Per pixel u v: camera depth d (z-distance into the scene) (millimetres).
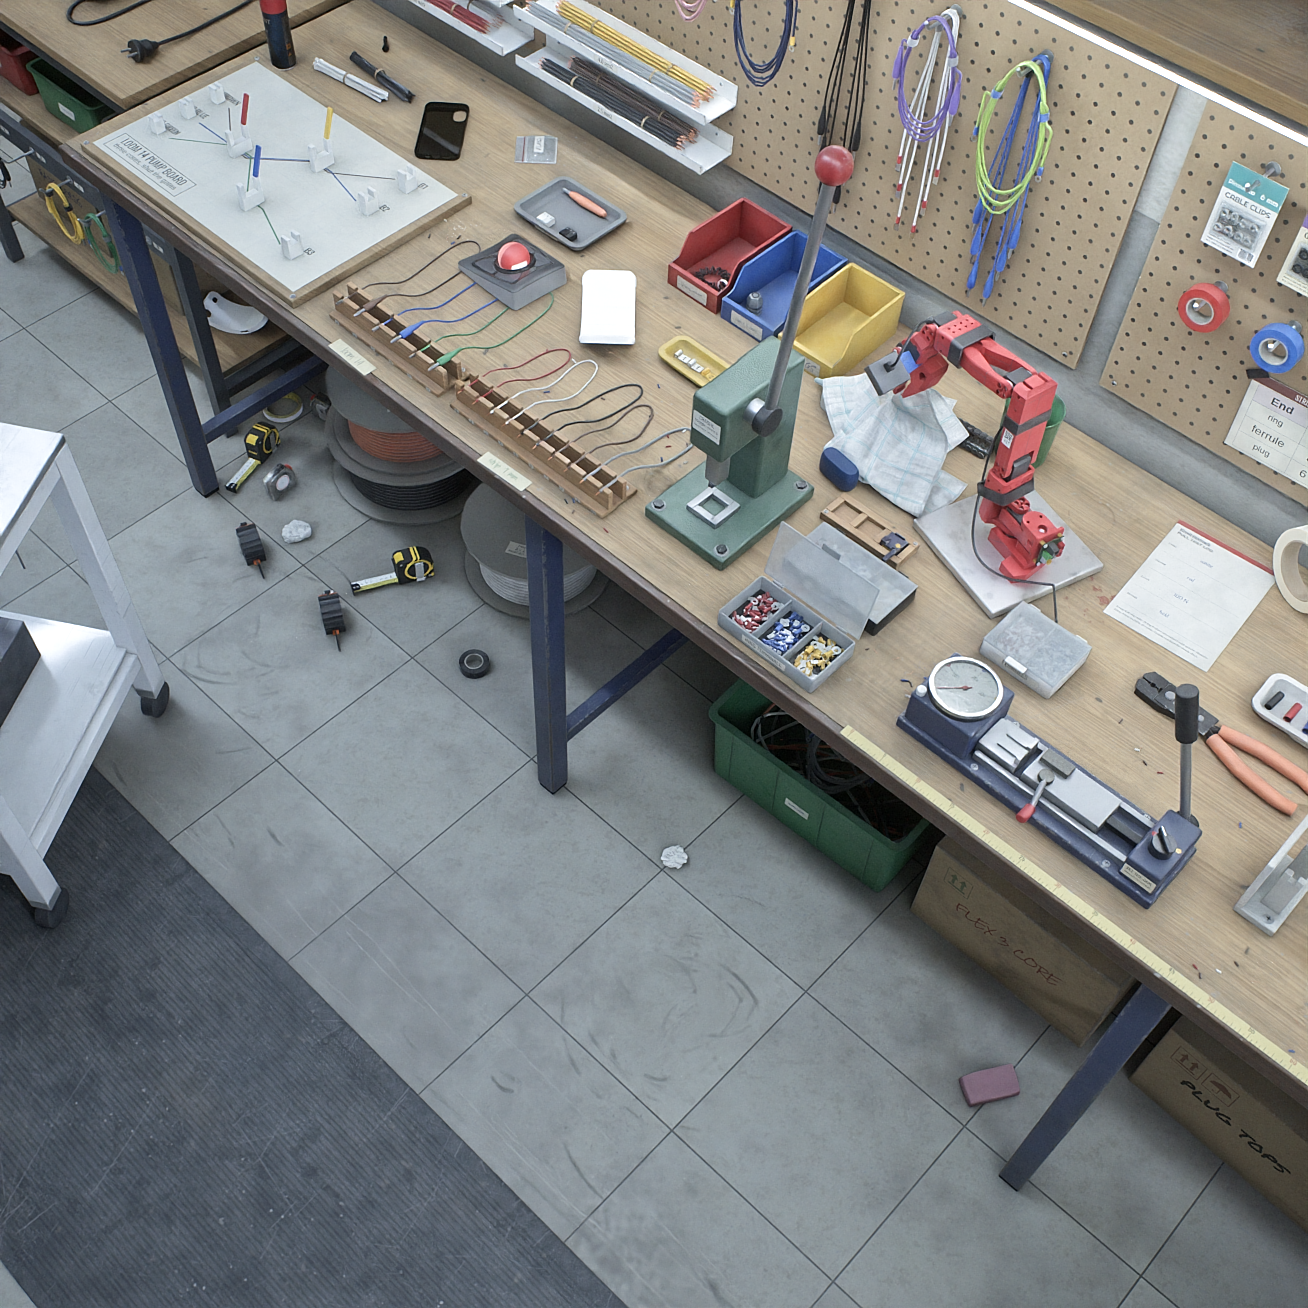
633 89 2343
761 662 1876
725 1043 2459
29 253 3548
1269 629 1929
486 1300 2214
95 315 3430
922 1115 2398
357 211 2341
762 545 1988
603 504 2004
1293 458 1888
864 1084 2426
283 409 3272
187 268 2853
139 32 2635
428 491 3067
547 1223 2285
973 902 2438
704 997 2505
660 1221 2291
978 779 1768
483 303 2249
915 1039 2472
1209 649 1906
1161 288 1877
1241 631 1926
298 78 2568
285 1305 2203
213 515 3090
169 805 2690
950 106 1885
